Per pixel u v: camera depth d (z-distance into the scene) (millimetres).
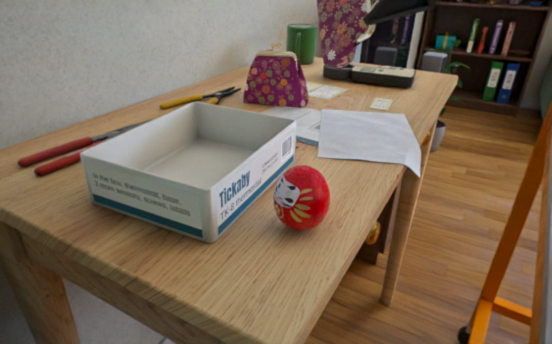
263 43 1099
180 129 529
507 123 2857
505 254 963
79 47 622
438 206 1832
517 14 2939
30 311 580
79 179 465
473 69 3235
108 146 421
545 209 434
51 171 475
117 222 388
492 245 1576
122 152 442
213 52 917
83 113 657
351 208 418
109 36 664
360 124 638
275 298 302
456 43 2068
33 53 562
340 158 524
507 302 1033
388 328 1202
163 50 779
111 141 423
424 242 1587
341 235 375
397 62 1711
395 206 1380
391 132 610
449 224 1703
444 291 1345
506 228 937
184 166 493
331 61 546
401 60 1772
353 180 473
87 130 603
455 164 2234
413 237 1615
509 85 2925
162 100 744
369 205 423
